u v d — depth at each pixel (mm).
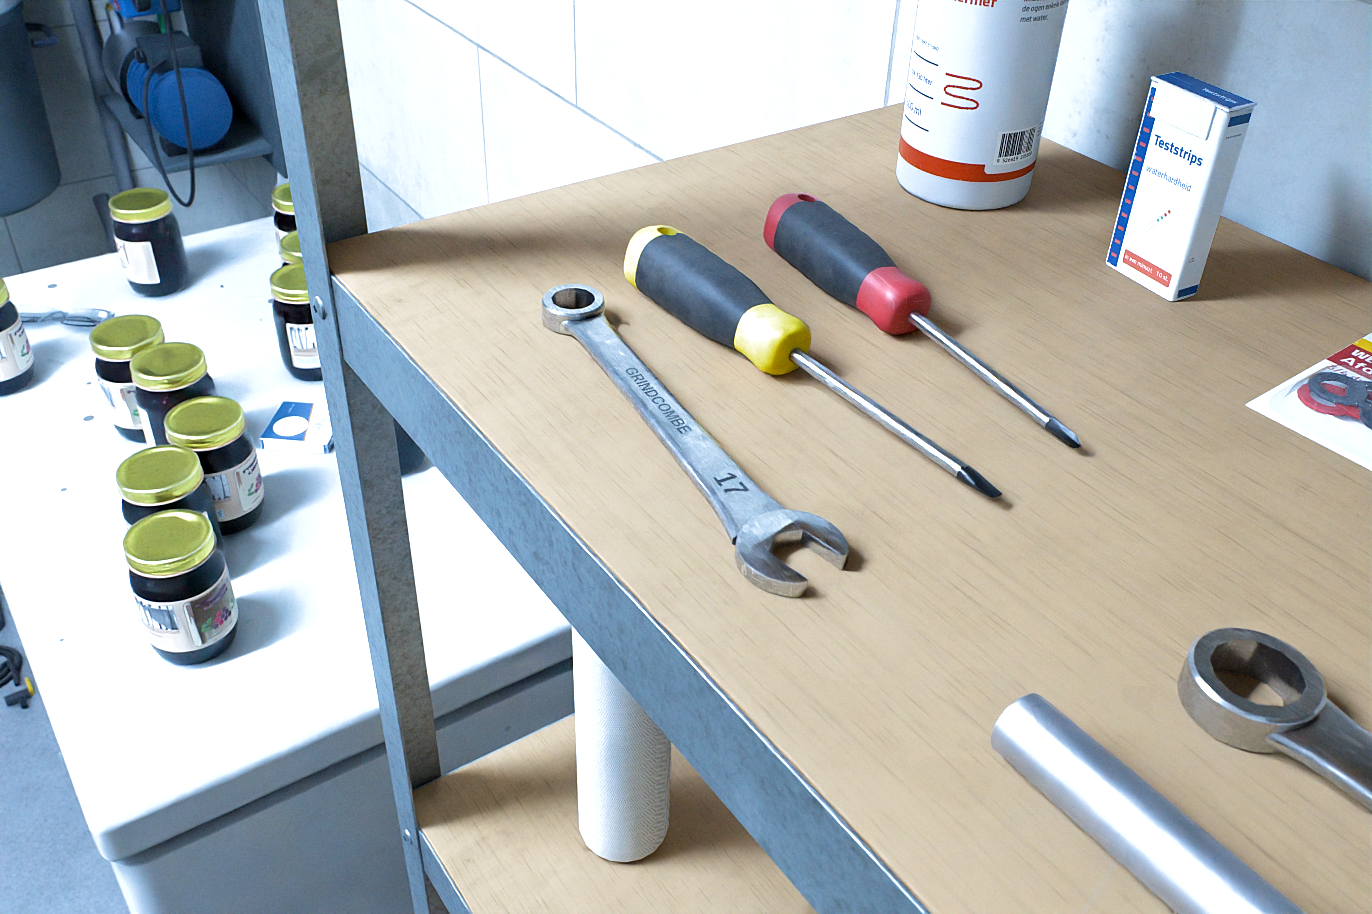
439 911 957
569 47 1231
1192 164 558
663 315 567
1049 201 680
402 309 564
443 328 552
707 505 456
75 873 1897
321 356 644
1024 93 629
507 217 644
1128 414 513
